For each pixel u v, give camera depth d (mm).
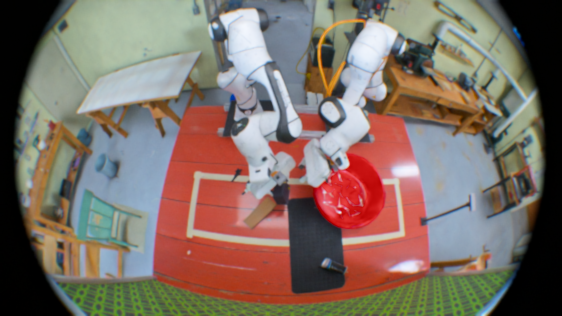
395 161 1080
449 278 483
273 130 564
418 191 976
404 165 1067
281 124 539
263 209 918
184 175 1010
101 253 1258
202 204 934
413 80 1549
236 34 467
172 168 1027
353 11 1423
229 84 817
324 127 1189
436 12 1094
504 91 1523
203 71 2194
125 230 1472
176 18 1444
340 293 715
